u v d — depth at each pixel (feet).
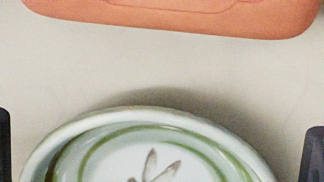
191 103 0.898
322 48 0.839
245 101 0.889
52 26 0.856
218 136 0.823
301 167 0.322
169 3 0.727
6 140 0.316
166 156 0.911
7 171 0.323
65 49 0.871
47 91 0.908
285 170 0.943
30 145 0.958
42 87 0.905
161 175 0.928
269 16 0.725
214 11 0.729
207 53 0.857
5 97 0.919
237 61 0.859
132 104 0.907
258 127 0.909
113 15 0.742
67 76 0.893
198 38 0.847
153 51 0.862
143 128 0.883
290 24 0.733
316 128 0.319
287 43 0.840
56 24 0.854
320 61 0.849
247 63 0.859
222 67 0.865
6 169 0.322
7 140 0.317
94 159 0.922
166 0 0.725
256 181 0.883
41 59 0.882
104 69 0.882
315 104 0.882
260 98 0.885
